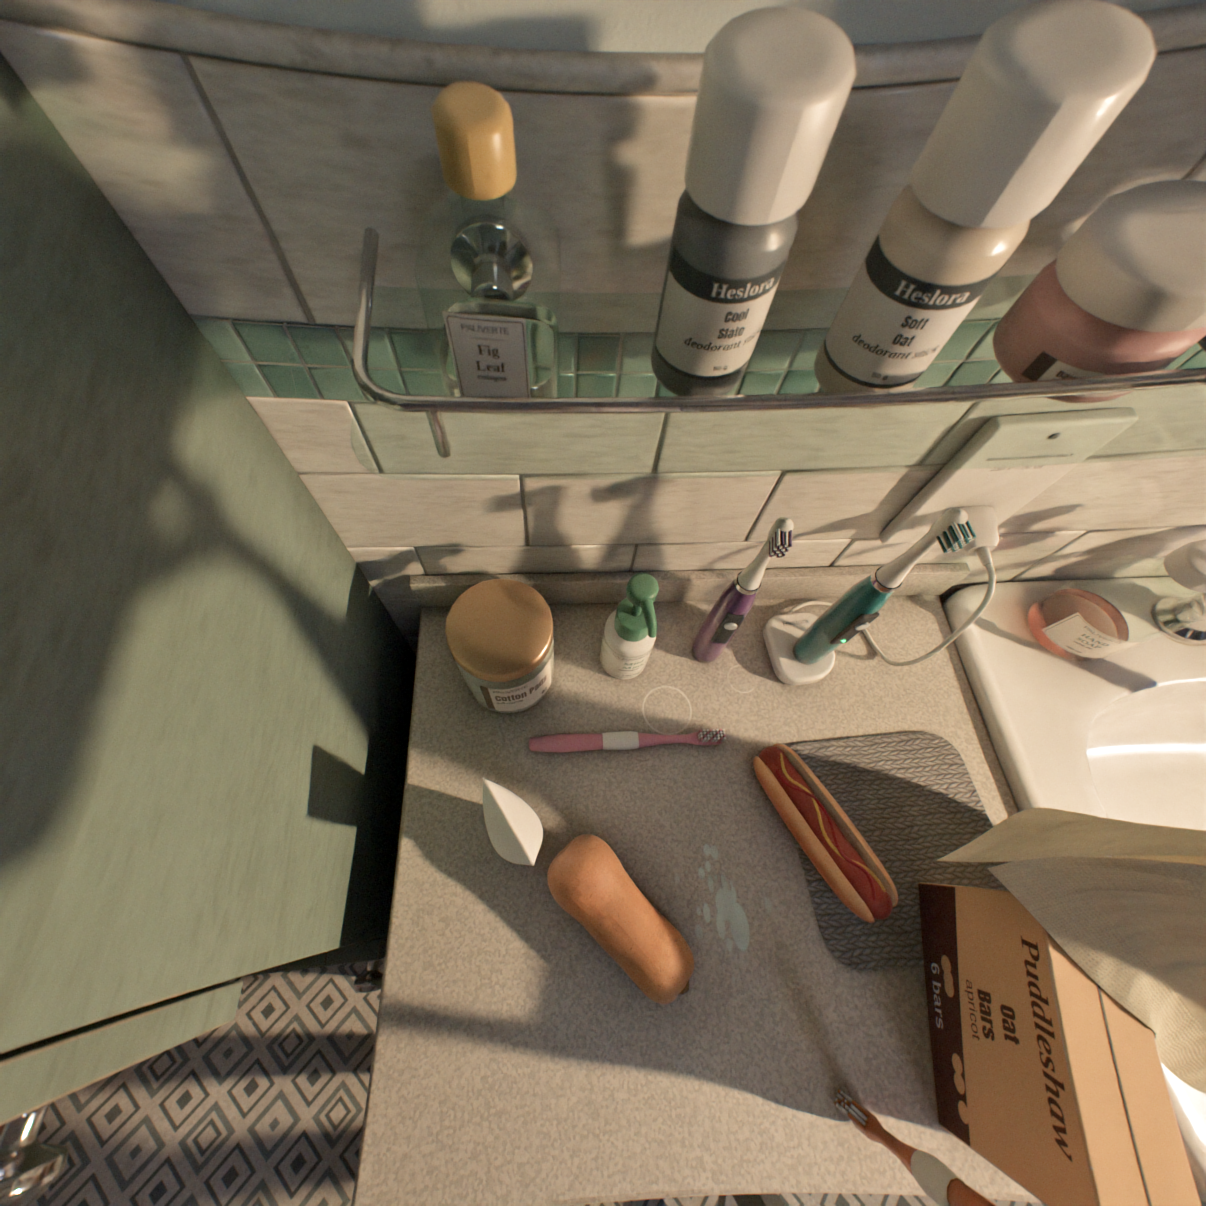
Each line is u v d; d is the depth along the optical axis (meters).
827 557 0.586
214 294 0.316
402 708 0.699
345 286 0.310
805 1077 0.469
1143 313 0.241
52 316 0.243
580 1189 0.440
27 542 0.225
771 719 0.581
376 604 0.606
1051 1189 0.376
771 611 0.631
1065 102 0.180
